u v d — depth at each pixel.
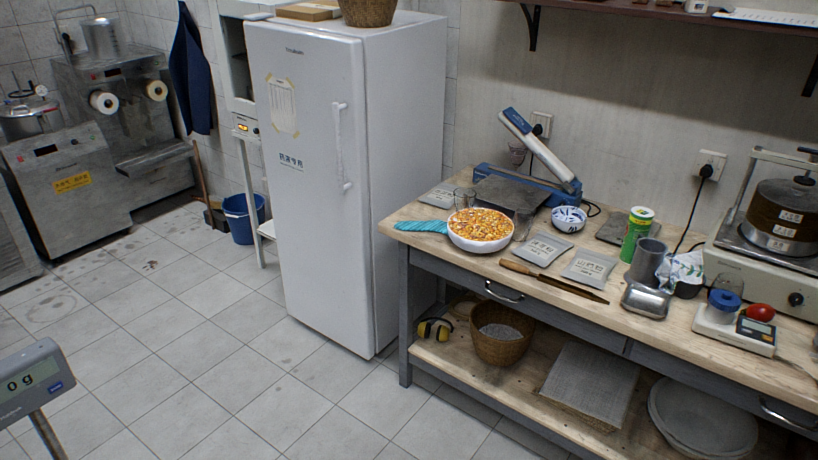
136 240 3.316
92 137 3.003
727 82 1.603
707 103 1.660
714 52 1.590
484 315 2.227
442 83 2.145
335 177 1.985
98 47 3.155
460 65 2.138
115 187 3.184
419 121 2.100
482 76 2.099
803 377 1.273
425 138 2.177
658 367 1.492
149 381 2.341
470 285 1.804
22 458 2.008
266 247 3.264
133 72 3.222
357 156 1.866
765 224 1.441
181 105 3.227
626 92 1.794
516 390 2.005
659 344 1.395
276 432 2.123
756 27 1.341
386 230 1.858
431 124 2.179
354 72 1.709
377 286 2.253
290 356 2.481
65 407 2.214
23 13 3.060
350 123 1.813
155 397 2.266
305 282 2.437
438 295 2.819
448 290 2.755
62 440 2.078
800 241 1.406
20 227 2.797
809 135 1.535
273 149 2.145
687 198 1.823
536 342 2.227
